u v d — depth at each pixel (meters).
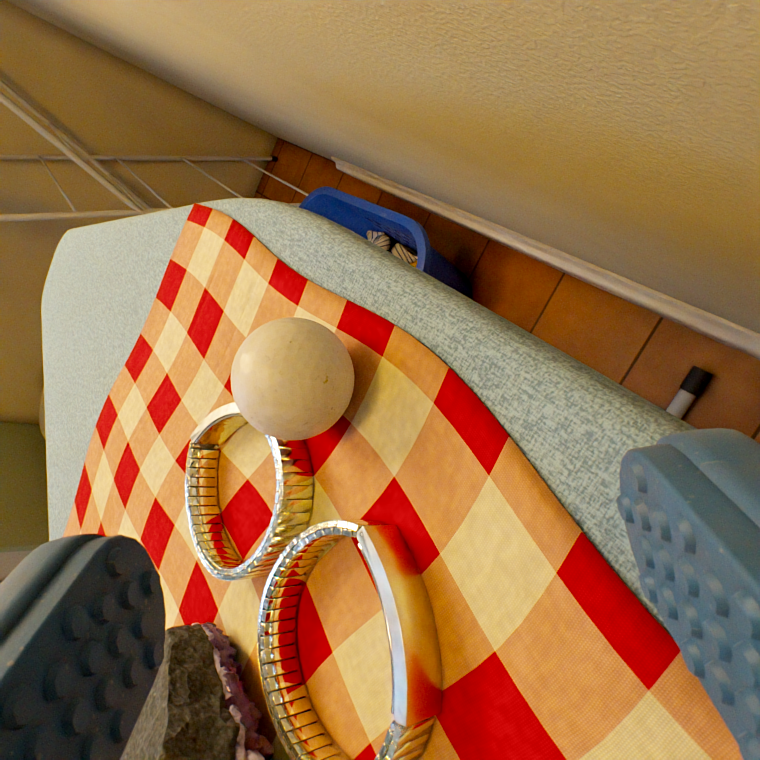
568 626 0.134
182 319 0.320
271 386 0.176
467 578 0.156
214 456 0.263
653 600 0.055
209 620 0.247
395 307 0.198
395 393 0.188
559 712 0.132
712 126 0.147
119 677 0.057
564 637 0.134
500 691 0.144
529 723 0.137
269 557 0.206
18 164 1.604
